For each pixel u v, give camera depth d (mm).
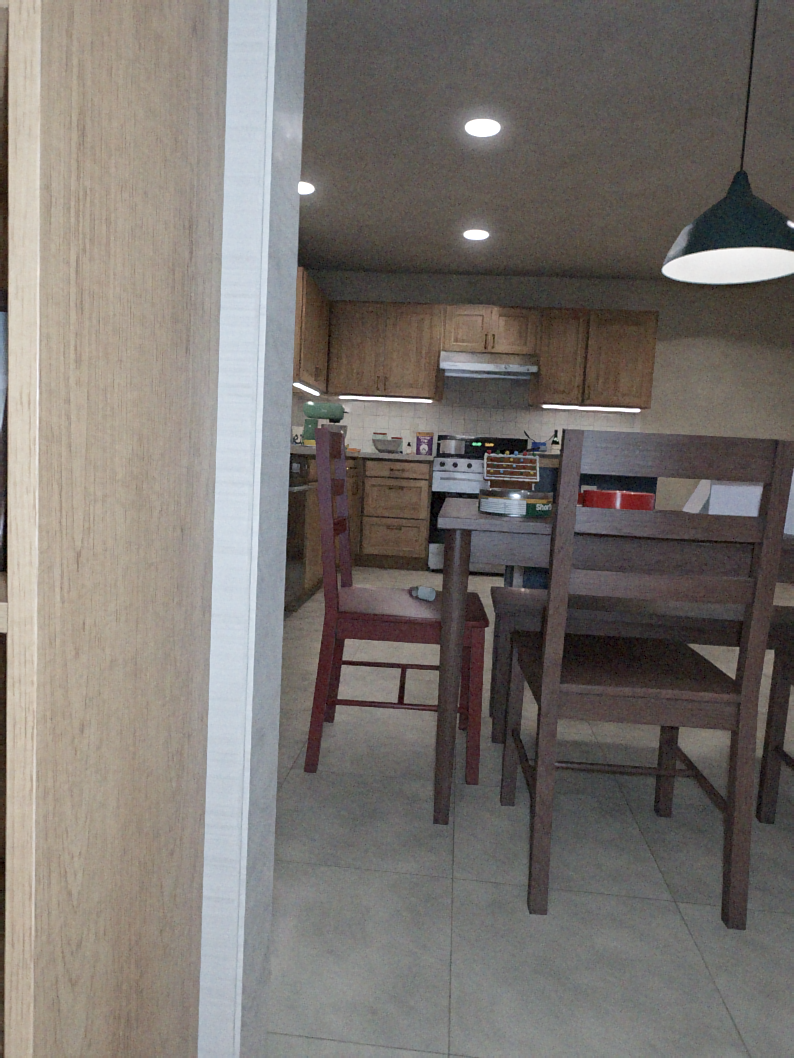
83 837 489
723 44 2646
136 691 558
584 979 1251
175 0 554
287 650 3228
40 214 399
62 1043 479
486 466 2217
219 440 710
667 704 1423
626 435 1327
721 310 5904
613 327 5677
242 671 728
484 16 2553
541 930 1376
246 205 688
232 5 673
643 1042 1121
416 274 6099
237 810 741
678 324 5943
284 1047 1075
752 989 1249
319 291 5370
